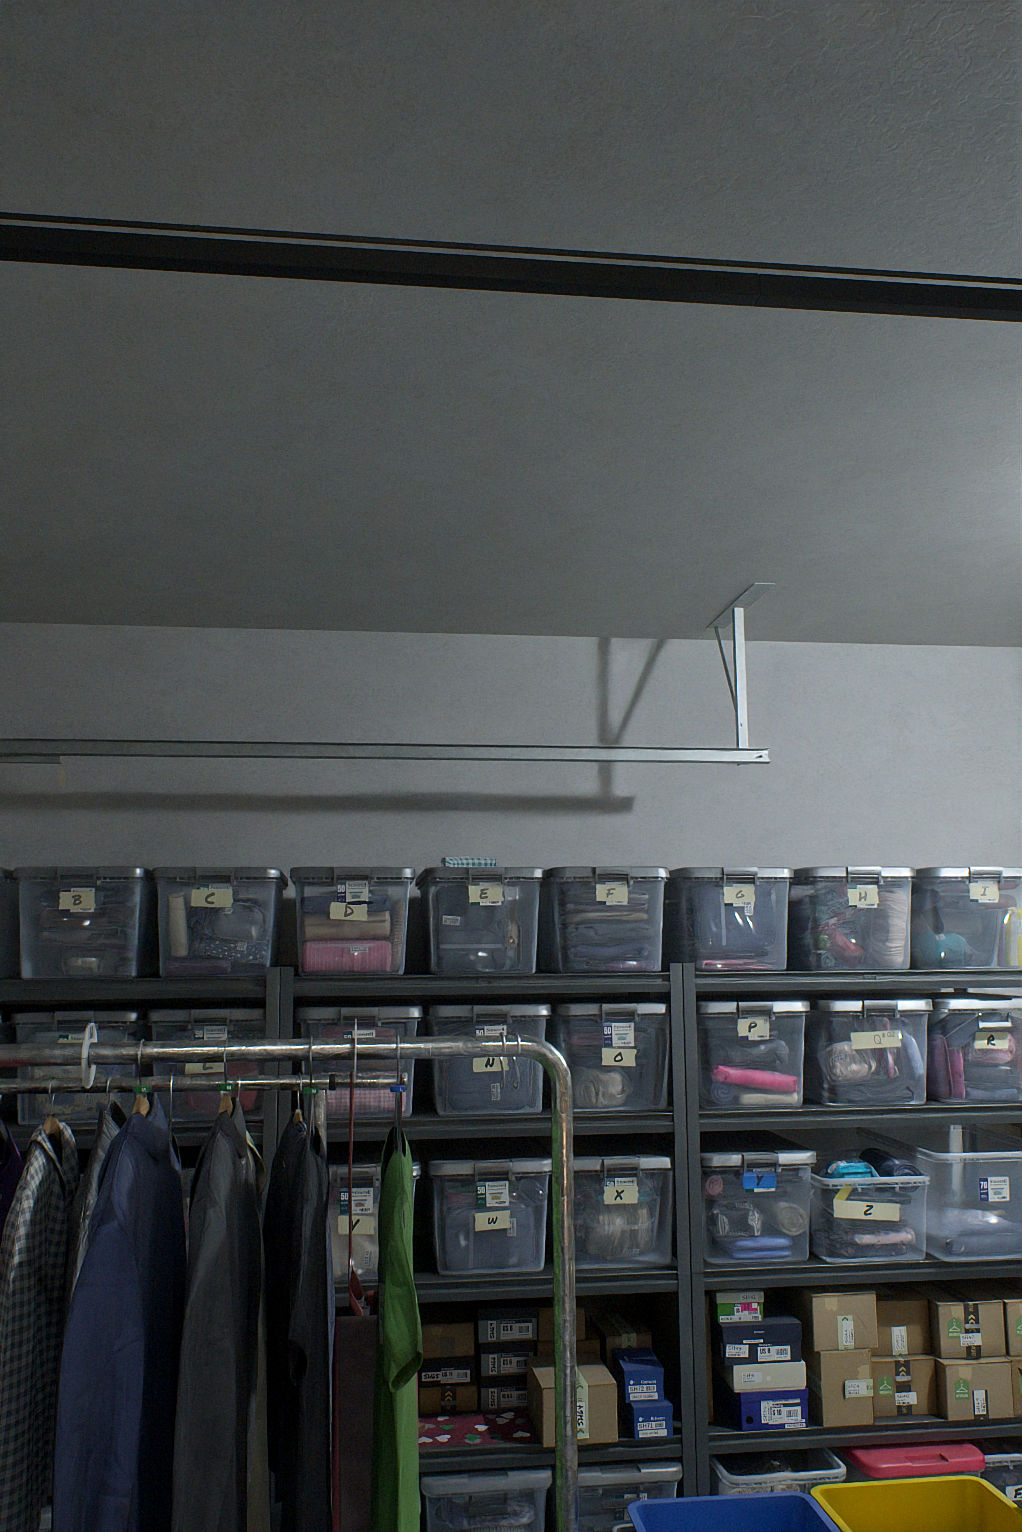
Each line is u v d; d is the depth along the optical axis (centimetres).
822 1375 366.8
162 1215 174.2
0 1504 214.2
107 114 174.4
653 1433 357.5
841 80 168.7
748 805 465.9
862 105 173.8
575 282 162.5
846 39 161.1
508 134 179.2
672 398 265.4
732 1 154.5
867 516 339.2
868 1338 371.3
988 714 483.7
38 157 183.6
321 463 299.2
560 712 461.8
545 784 457.1
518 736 458.4
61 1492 137.6
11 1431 216.5
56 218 153.7
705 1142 398.5
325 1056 175.6
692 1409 360.7
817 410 272.0
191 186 190.8
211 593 406.8
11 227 153.8
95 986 357.9
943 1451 366.0
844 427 281.0
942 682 483.2
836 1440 365.2
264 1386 223.6
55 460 296.2
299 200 194.5
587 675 465.2
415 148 182.2
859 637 471.6
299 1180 159.4
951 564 382.5
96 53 162.6
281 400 264.9
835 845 468.0
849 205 197.1
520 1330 385.1
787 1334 367.8
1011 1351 378.2
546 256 210.7
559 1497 171.5
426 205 196.1
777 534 353.3
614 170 187.7
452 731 455.5
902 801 474.0
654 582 398.5
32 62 164.1
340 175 188.3
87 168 186.3
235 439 284.8
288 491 317.2
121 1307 147.9
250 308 227.0
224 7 154.8
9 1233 224.1
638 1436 356.8
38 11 155.3
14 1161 257.5
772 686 474.0
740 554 370.9
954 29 159.6
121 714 441.0
